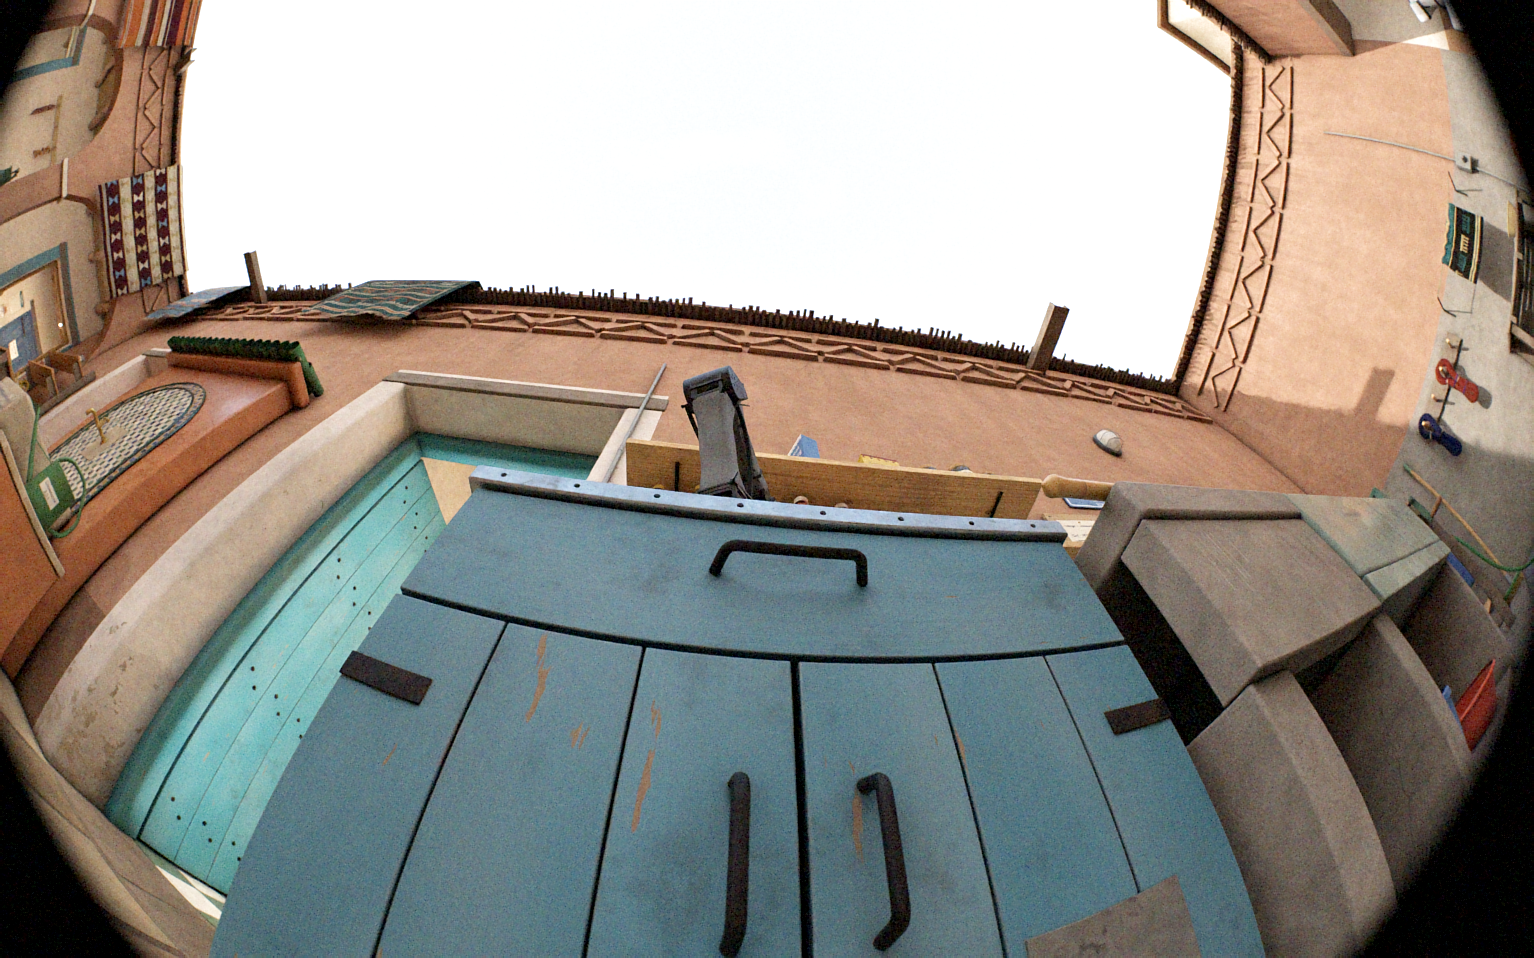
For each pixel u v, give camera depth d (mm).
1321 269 1678
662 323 2932
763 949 155
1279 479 1995
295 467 1199
